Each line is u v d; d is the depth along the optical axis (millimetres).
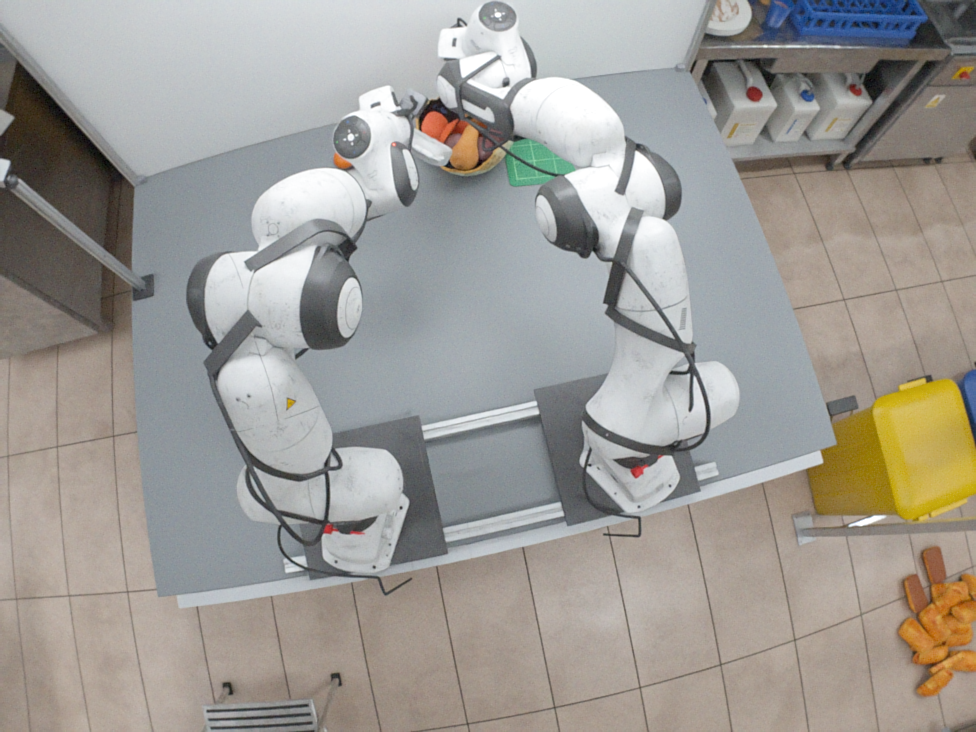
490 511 1225
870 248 2343
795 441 1254
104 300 2313
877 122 2100
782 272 2310
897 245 2348
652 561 2020
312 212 664
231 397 631
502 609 1985
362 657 1941
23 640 1920
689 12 1323
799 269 2314
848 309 2266
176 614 1972
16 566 2003
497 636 1960
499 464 1251
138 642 1938
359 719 1880
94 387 2209
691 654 1927
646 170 792
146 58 1085
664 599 1983
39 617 1949
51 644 1921
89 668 1901
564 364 1307
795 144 2253
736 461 1245
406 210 1413
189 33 1064
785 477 2089
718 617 1960
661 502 1228
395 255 1381
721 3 1588
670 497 1192
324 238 689
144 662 1918
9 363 2244
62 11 893
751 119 2069
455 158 1318
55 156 1872
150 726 1849
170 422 1280
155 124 1286
